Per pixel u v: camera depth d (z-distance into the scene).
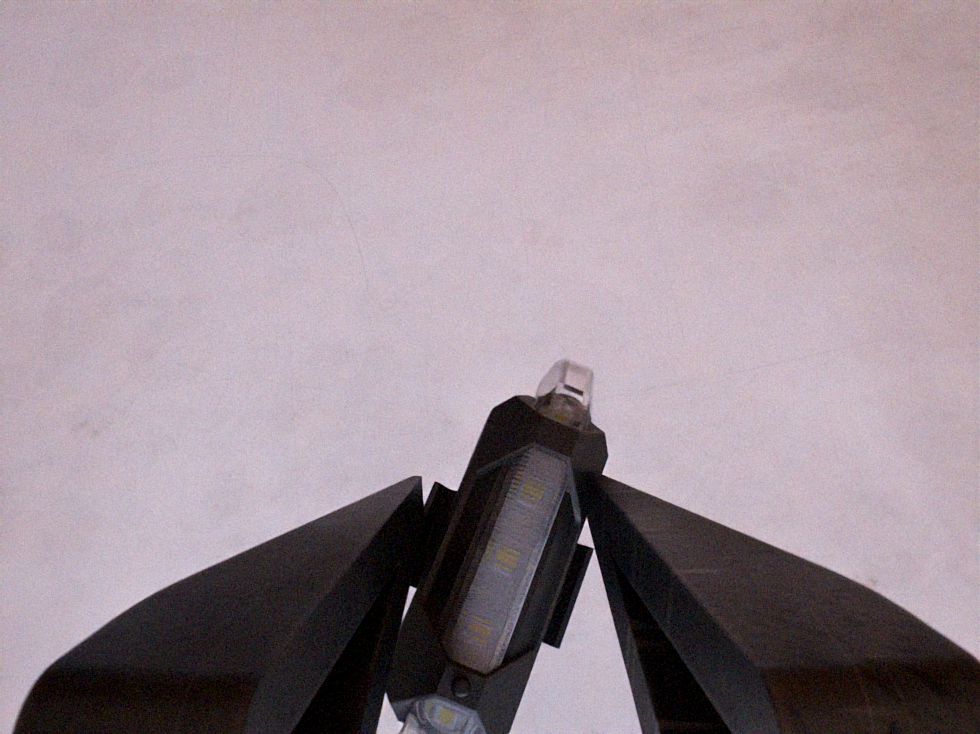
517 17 0.386
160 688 0.070
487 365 0.308
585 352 0.308
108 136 0.372
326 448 0.298
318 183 0.352
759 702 0.071
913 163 0.334
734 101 0.354
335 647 0.094
